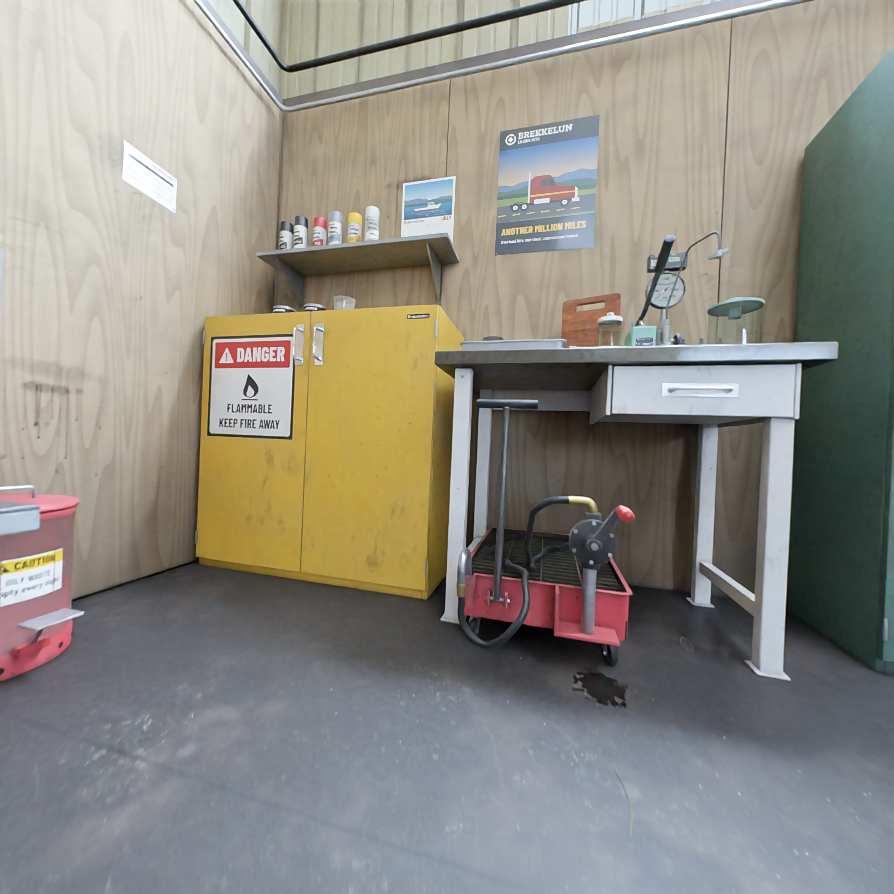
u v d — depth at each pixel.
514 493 1.801
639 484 1.662
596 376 1.318
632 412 1.112
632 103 1.679
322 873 0.519
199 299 1.698
